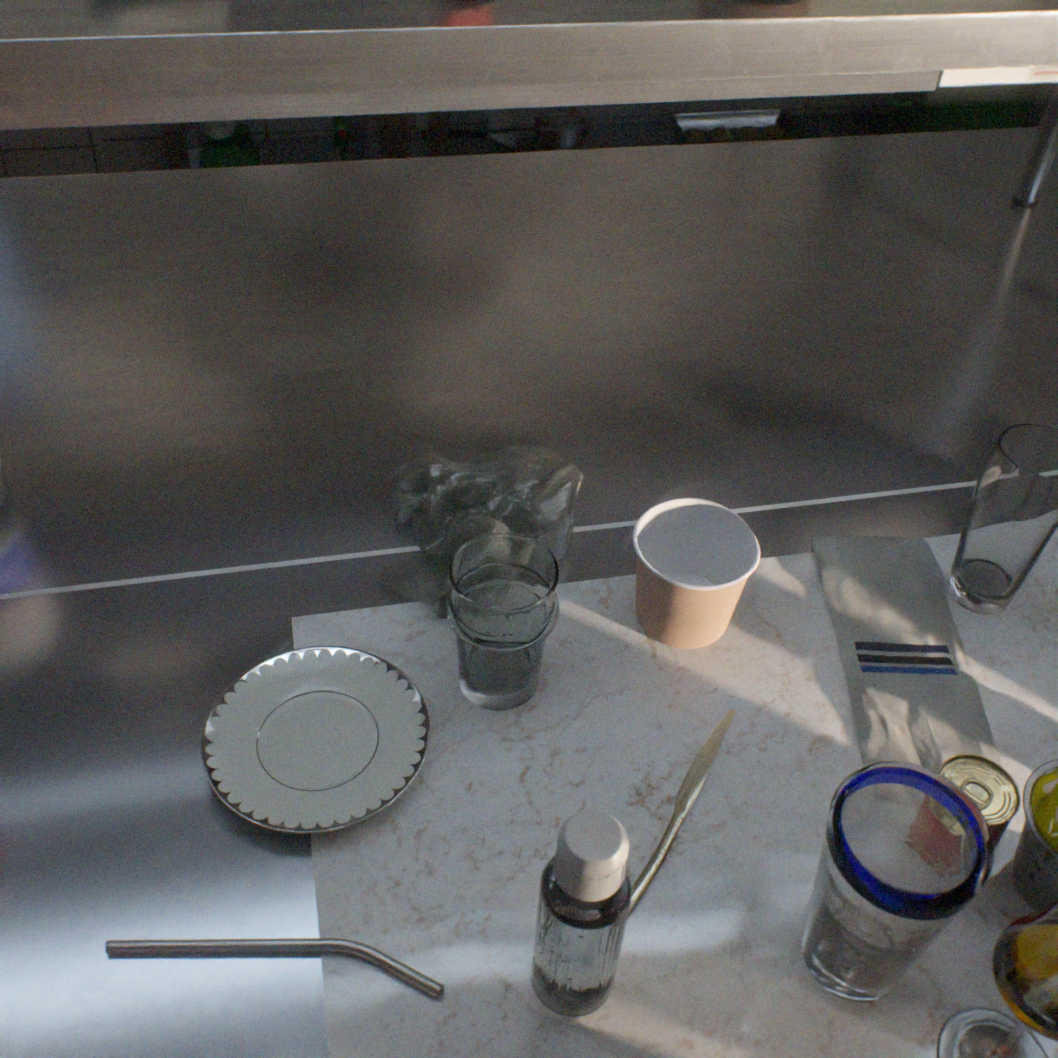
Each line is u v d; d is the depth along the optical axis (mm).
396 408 1135
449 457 1087
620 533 1027
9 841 779
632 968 739
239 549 986
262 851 784
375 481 1057
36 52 720
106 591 943
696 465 1099
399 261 1328
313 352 1193
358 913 756
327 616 937
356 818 784
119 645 904
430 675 900
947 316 1311
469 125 2989
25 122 894
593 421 1138
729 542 945
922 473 1110
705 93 1002
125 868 770
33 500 1014
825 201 1489
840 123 3125
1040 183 1484
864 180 1537
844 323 1288
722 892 781
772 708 896
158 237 1335
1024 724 899
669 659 925
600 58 803
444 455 1089
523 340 1230
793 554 1019
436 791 825
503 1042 701
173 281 1272
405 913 757
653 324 1265
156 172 1444
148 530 996
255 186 1433
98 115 902
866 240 1423
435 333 1230
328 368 1175
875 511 1067
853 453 1126
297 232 1361
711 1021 718
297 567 975
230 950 727
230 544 989
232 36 739
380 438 1101
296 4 779
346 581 966
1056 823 733
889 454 1128
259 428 1101
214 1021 701
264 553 984
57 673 881
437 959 736
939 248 1420
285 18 760
